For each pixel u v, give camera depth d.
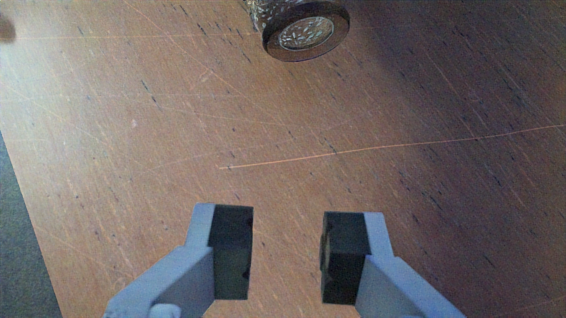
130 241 0.291
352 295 0.116
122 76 0.345
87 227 0.293
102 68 0.347
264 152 0.325
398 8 0.393
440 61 0.370
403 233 0.305
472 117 0.349
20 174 0.306
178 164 0.316
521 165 0.333
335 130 0.336
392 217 0.309
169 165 0.316
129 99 0.337
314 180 0.318
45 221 0.293
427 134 0.340
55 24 0.362
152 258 0.287
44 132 0.321
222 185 0.312
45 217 0.294
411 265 0.296
